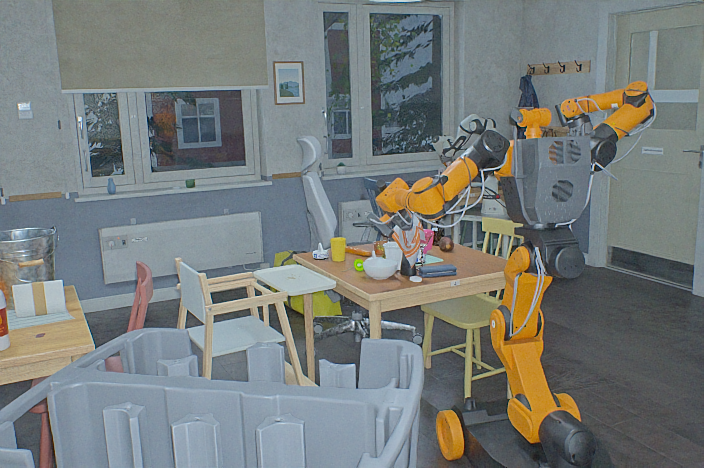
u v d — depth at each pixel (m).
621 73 5.327
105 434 1.563
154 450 1.686
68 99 4.711
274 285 2.756
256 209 5.318
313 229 3.839
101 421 1.697
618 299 4.810
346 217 5.577
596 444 2.543
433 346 4.024
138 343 2.001
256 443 1.606
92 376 1.716
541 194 2.269
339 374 1.735
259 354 1.915
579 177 2.283
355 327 4.017
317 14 5.267
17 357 2.051
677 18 4.829
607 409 3.176
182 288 2.740
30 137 4.508
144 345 2.032
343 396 1.561
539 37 5.987
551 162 2.242
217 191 5.151
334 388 1.605
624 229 5.498
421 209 2.260
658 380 3.471
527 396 2.546
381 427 1.451
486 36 6.016
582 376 3.546
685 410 3.143
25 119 4.476
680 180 4.977
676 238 5.066
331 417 1.558
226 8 4.906
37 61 4.449
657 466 2.688
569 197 2.300
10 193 4.512
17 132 4.468
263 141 5.288
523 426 2.480
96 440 1.712
